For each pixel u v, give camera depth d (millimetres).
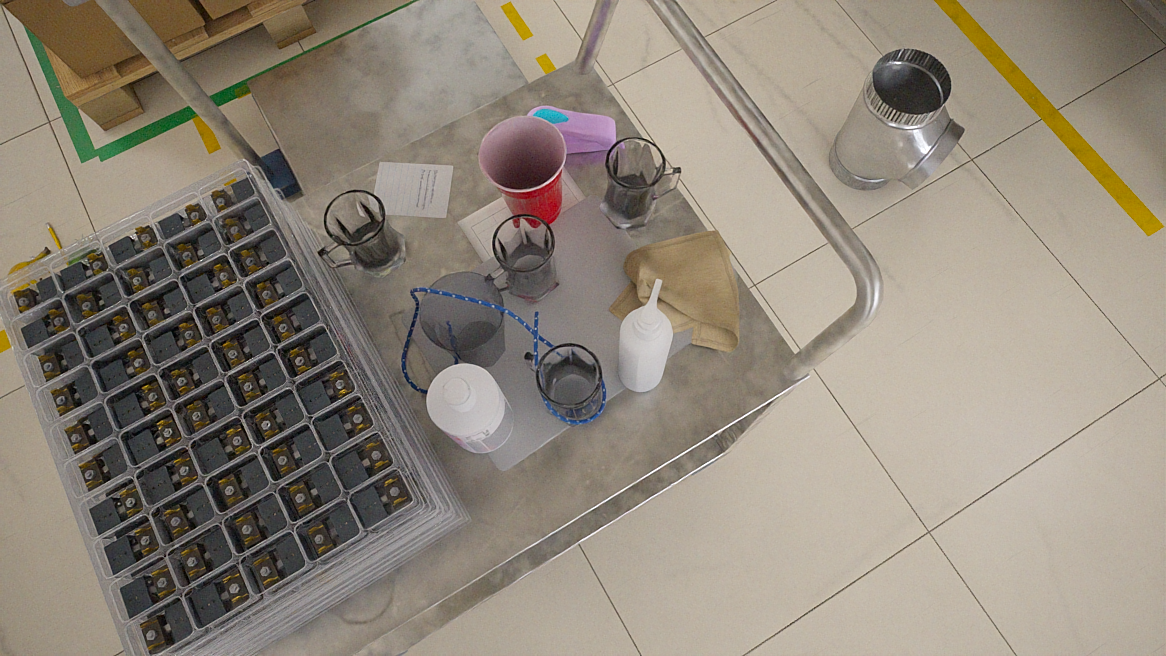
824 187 1736
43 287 717
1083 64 1833
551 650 1433
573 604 1458
